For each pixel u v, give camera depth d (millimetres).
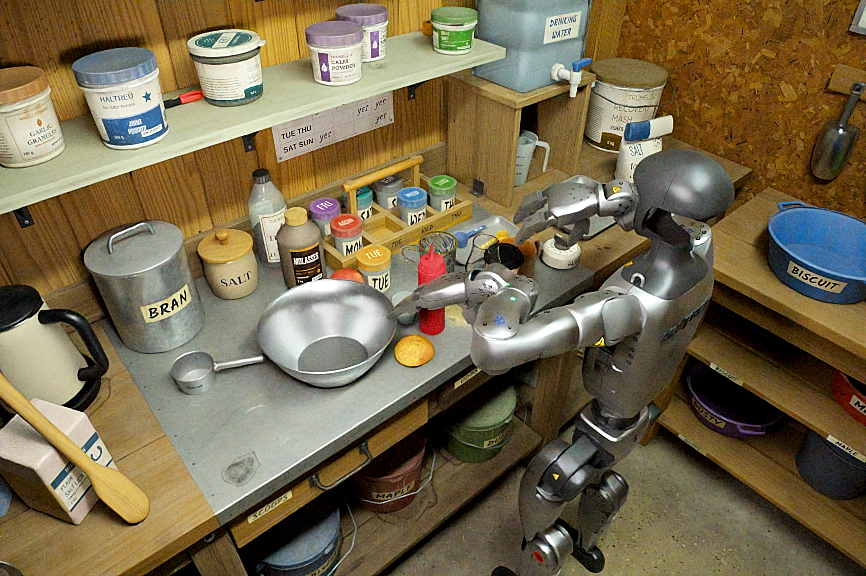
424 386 1106
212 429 1010
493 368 809
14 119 821
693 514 1815
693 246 960
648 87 1684
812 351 1412
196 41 1015
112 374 1107
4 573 784
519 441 1787
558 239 1367
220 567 1013
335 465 1080
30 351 931
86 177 863
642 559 1703
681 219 1057
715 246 1559
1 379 731
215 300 1277
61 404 1004
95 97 853
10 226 1037
